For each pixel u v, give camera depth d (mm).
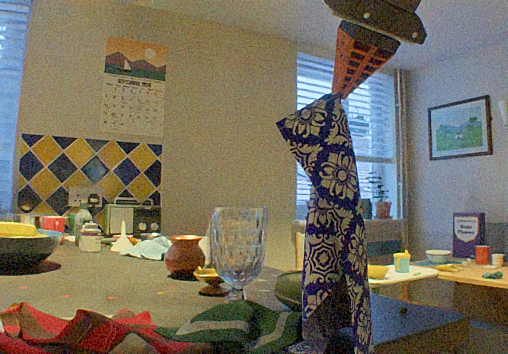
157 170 1891
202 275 680
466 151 2368
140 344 332
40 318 390
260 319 503
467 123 2367
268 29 2208
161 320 516
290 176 2277
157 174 1890
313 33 2247
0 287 612
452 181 2452
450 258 2251
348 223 376
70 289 655
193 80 2026
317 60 2519
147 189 1860
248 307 474
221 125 2087
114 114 1806
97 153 1755
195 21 2054
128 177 1819
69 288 662
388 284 1481
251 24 2145
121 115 1823
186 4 1912
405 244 2678
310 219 402
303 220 2275
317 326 408
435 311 562
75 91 1729
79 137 1718
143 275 833
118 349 327
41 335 354
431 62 2625
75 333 322
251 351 409
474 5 1793
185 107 1994
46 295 597
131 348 329
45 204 1624
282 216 2231
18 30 1722
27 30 1742
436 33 2156
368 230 2550
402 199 2680
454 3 1795
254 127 2184
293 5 1918
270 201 2199
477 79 2323
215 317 445
